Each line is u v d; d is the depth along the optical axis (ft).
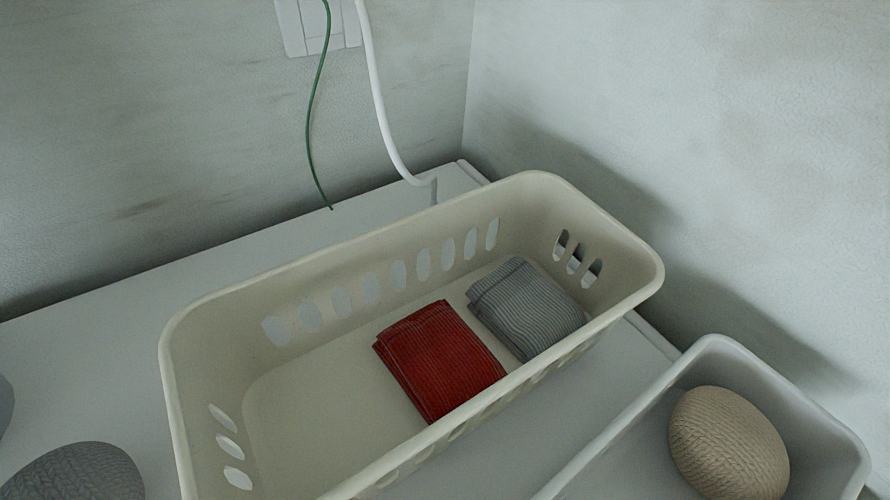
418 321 1.037
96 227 1.143
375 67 0.842
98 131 1.003
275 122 1.245
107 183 1.088
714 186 0.936
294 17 1.064
